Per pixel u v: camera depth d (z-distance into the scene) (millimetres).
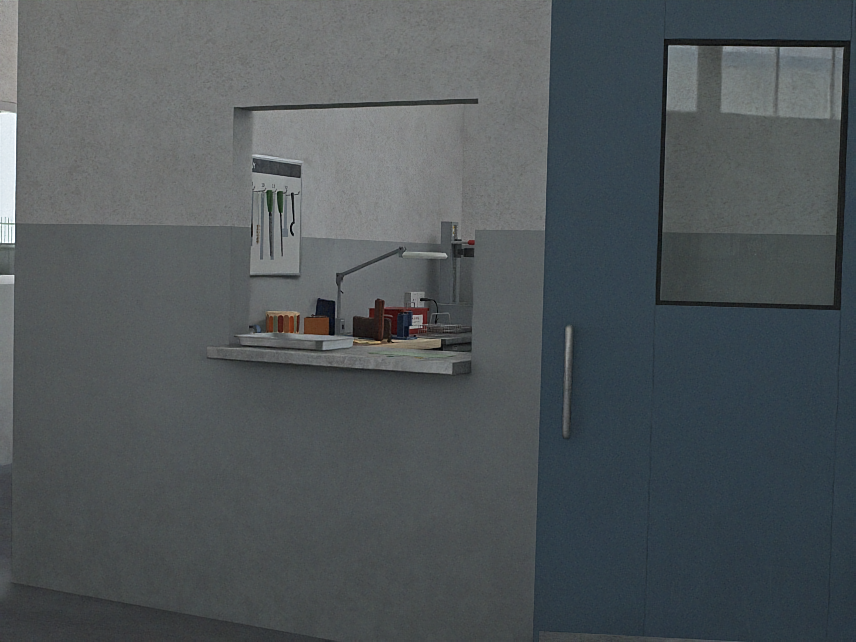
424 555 4040
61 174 4645
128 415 4541
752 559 3390
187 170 4398
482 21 3901
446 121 7777
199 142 4373
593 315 3408
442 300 7568
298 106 4245
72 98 4613
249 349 4153
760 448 3376
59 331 4670
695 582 3408
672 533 3410
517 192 3867
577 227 3403
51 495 4710
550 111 3397
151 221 4472
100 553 4616
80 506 4651
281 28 4216
